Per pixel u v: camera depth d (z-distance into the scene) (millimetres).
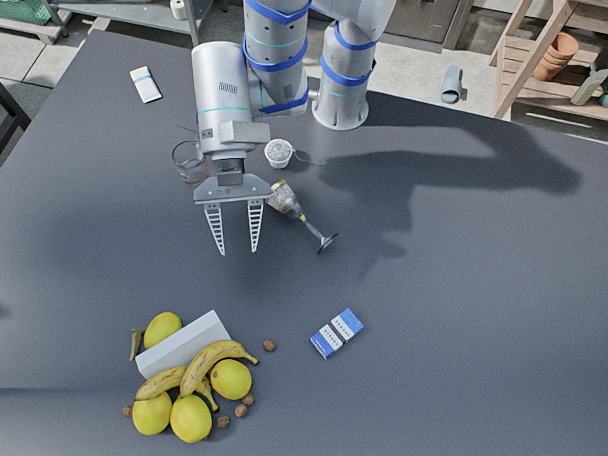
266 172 1190
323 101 1213
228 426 926
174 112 1265
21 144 1204
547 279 1087
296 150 1223
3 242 1083
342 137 1246
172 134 1233
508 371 991
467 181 1198
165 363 900
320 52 2513
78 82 1301
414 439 927
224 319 1021
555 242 1130
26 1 2493
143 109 1266
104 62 1336
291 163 1205
